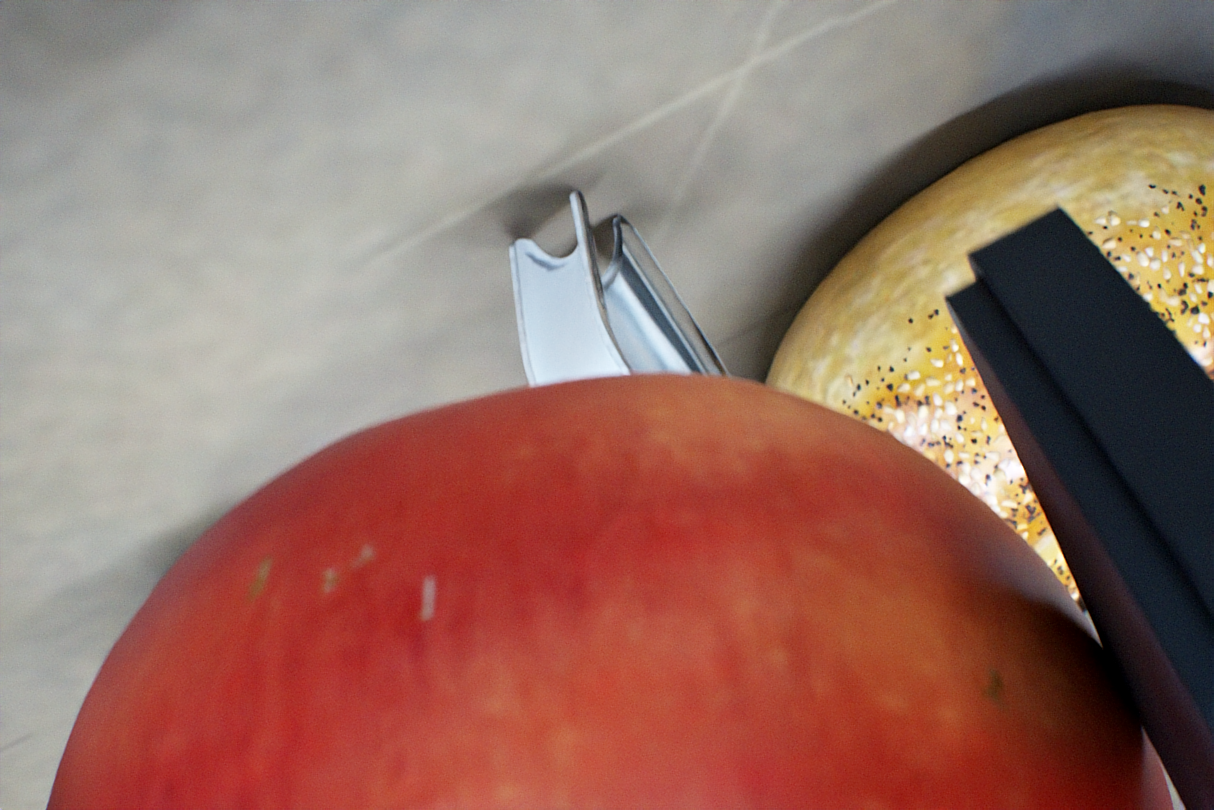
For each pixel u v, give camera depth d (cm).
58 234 19.7
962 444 22.8
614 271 22.5
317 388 23.9
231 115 19.2
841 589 7.6
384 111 20.0
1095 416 6.0
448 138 20.7
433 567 7.9
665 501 8.0
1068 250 7.1
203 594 8.5
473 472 8.5
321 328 22.9
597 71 20.6
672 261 24.2
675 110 21.6
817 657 7.3
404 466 8.8
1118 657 7.9
